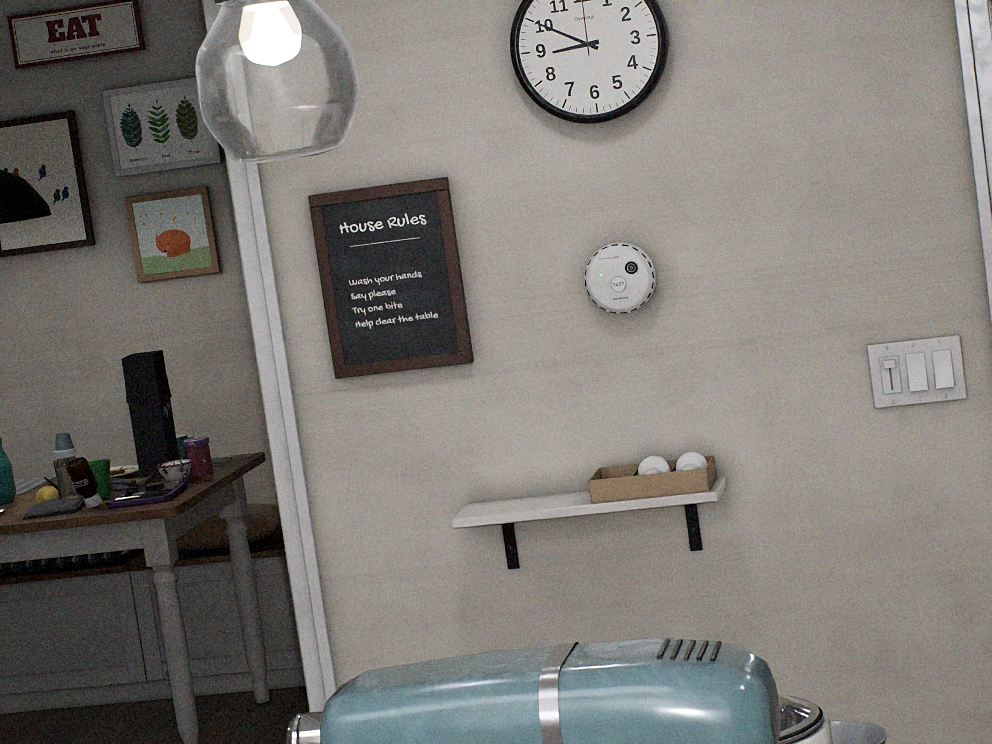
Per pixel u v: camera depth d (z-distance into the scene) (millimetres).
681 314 4466
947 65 4319
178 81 7998
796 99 4375
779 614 4508
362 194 4523
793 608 4502
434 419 4578
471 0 4458
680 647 2122
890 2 4322
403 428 4592
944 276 4370
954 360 4381
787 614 4505
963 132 4329
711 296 4451
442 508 4599
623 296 4438
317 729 2159
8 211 7102
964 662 4457
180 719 6960
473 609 4615
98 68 8064
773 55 4372
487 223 4509
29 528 6883
